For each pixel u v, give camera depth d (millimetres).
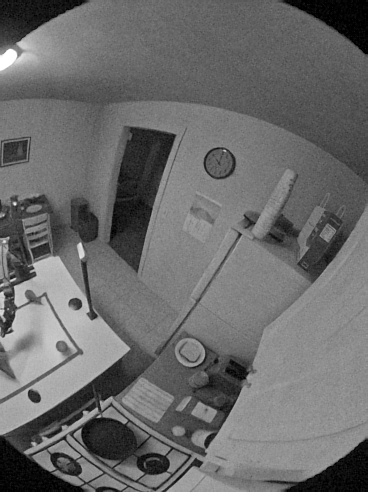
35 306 696
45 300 768
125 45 284
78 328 749
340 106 241
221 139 1153
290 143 872
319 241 522
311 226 813
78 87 835
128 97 1276
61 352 583
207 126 1167
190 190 1480
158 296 2264
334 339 204
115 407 486
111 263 2439
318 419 82
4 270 465
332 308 283
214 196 1372
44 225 1520
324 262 859
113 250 2694
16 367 346
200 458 269
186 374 750
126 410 489
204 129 1192
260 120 920
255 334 739
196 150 1308
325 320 286
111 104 1653
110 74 626
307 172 881
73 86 781
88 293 725
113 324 1666
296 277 551
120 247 2823
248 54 253
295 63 187
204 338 969
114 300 1940
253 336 750
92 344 714
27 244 1410
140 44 287
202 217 1497
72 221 2625
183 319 1020
